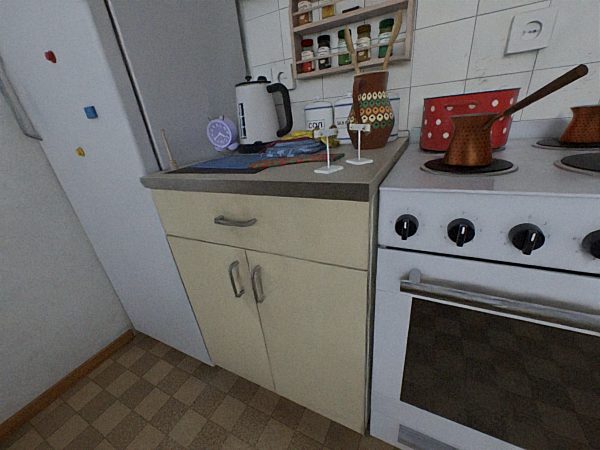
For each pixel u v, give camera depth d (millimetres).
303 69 889
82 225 1027
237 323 784
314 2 834
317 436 825
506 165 451
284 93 802
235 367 921
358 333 566
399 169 537
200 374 1072
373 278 543
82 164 821
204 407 946
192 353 1071
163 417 928
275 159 647
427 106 635
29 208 910
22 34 675
